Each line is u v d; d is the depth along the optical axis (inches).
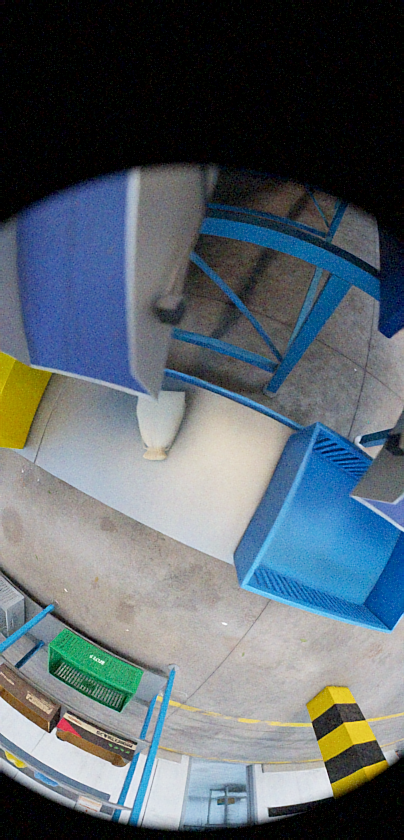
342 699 36.61
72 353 9.91
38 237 3.84
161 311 5.78
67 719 21.80
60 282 6.26
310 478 22.40
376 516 21.68
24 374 20.13
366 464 15.91
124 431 24.82
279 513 16.18
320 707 38.49
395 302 5.19
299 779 38.83
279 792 32.50
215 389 22.28
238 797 49.79
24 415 23.75
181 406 22.02
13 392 19.95
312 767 44.70
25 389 21.64
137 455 24.93
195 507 24.78
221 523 24.63
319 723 33.84
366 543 22.16
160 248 3.86
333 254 6.82
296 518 23.01
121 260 5.24
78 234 4.06
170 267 4.95
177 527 25.23
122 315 7.49
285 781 39.03
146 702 42.99
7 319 7.44
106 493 25.82
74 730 20.25
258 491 23.83
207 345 30.10
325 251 6.93
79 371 10.86
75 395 25.09
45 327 8.71
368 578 22.49
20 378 19.86
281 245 8.20
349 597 23.04
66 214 3.02
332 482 22.11
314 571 23.32
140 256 3.59
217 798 51.93
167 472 24.74
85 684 39.91
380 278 6.30
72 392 25.10
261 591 16.89
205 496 24.54
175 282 5.36
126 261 5.27
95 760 39.30
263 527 18.54
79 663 35.09
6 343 8.54
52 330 8.82
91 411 25.04
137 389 10.72
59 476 26.43
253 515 24.15
